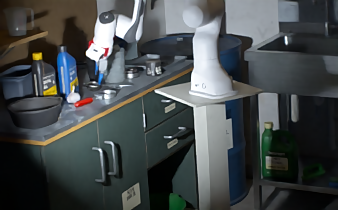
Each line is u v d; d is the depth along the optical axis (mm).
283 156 4833
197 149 3969
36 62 3816
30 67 4055
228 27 5301
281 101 5175
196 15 3679
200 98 3760
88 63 4265
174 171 4800
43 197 3598
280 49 5016
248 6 5203
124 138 4053
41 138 3506
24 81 3909
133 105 4099
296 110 5234
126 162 4084
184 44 5141
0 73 4144
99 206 3915
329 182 4727
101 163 3828
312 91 4591
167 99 4374
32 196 3625
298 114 5235
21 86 3890
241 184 5160
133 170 4144
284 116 5192
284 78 4646
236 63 4974
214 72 3784
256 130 4824
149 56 4679
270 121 5335
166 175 4831
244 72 5330
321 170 4858
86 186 3814
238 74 5012
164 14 5475
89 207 3847
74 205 3747
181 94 3841
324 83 4548
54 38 4485
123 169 4066
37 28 4359
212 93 3767
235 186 5108
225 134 3920
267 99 5305
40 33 3973
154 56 4664
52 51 4479
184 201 4644
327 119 5156
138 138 4161
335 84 4521
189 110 4585
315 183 4791
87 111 3797
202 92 3812
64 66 3937
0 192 3703
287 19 5086
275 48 4972
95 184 3874
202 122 3886
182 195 4816
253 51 4687
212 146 3899
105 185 3945
